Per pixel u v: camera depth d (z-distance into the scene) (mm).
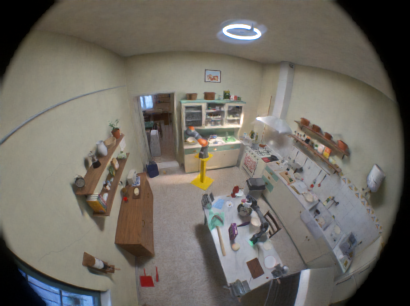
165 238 2054
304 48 793
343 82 780
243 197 1966
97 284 508
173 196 2939
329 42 340
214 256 1774
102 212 980
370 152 542
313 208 1633
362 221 513
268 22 586
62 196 587
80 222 721
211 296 1150
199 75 2568
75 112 812
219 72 2593
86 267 523
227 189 3133
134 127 2930
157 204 2720
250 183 2544
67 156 718
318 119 1555
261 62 2493
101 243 916
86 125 1026
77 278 344
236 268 1050
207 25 918
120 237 1256
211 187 3199
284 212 2064
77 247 551
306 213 1483
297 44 787
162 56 2143
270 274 895
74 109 790
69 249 451
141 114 3141
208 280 1402
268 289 1078
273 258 1058
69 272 310
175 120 3080
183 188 3164
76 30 338
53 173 528
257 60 2377
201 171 3123
